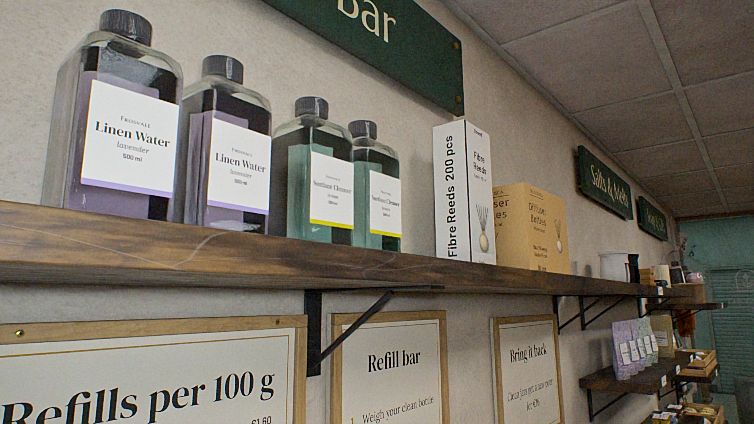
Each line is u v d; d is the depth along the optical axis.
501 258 0.844
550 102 1.609
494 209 0.866
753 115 1.750
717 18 1.146
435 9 1.038
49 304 0.409
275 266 0.327
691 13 1.125
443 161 0.795
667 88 1.522
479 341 1.005
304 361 0.602
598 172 1.872
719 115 1.747
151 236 0.262
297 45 0.687
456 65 1.005
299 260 0.345
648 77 1.446
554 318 1.332
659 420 1.837
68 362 0.407
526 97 1.429
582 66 1.375
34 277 0.319
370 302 0.743
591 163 1.802
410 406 0.775
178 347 0.484
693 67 1.386
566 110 1.681
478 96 1.158
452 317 0.931
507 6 1.093
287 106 0.657
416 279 0.460
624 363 1.446
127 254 0.251
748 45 1.269
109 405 0.428
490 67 1.240
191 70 0.546
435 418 0.827
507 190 0.855
